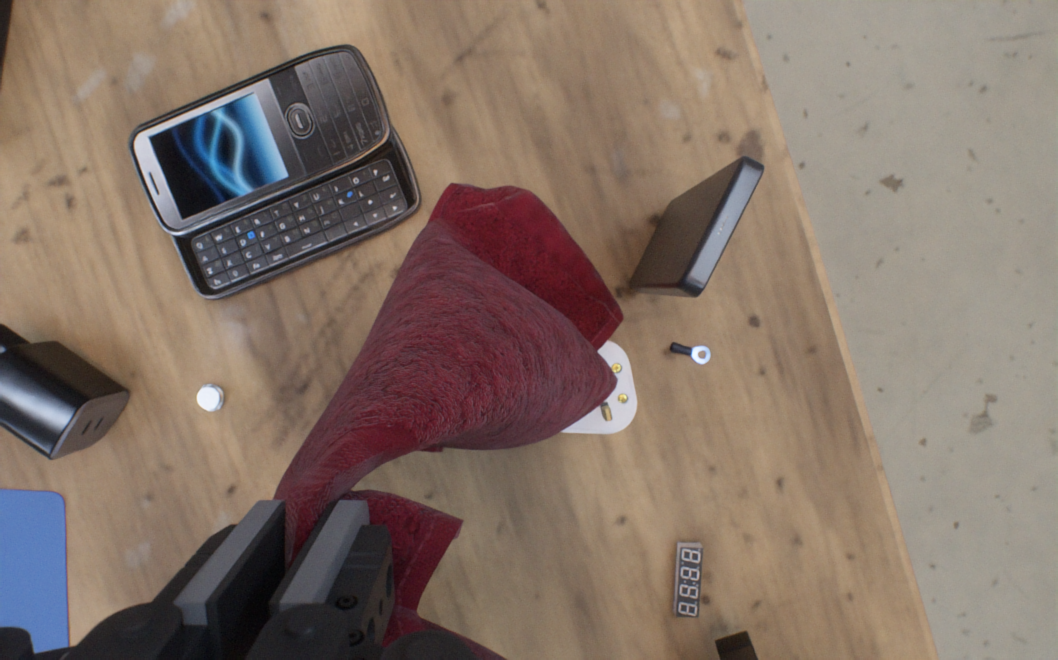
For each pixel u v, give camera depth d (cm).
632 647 36.9
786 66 102.7
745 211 35.2
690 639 36.8
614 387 31.1
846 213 104.2
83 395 32.3
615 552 36.5
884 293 105.0
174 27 34.7
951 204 104.0
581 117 34.9
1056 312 105.0
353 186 34.2
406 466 36.3
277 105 33.2
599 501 36.3
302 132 33.3
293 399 36.0
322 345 35.8
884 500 36.2
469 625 36.9
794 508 36.3
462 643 8.8
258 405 36.1
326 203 34.3
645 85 34.8
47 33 34.8
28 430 31.9
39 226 35.5
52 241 35.6
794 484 36.2
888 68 102.6
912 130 103.2
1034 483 107.0
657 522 36.4
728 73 34.7
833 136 103.4
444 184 35.2
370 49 34.7
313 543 11.5
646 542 36.5
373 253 35.5
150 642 8.8
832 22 102.2
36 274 35.7
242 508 36.5
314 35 34.7
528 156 35.1
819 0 102.0
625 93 34.8
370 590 10.8
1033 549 107.7
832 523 36.3
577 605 36.7
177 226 33.6
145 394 36.1
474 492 36.3
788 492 36.2
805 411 35.9
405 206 34.3
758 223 35.2
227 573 10.6
